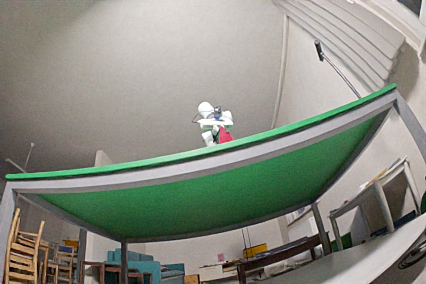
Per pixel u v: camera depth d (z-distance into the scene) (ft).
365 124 1.863
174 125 11.044
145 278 7.104
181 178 1.895
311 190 3.480
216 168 1.798
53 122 10.637
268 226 12.268
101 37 7.465
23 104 9.644
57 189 2.098
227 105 10.167
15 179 2.318
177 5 6.735
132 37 7.536
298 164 2.314
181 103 9.946
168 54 8.094
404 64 1.898
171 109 10.201
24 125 10.800
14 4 6.158
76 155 12.927
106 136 11.531
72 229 16.583
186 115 10.541
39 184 2.167
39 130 11.113
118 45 7.738
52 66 8.201
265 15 6.896
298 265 4.499
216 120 4.076
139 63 8.336
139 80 8.924
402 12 1.696
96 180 2.027
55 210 2.933
